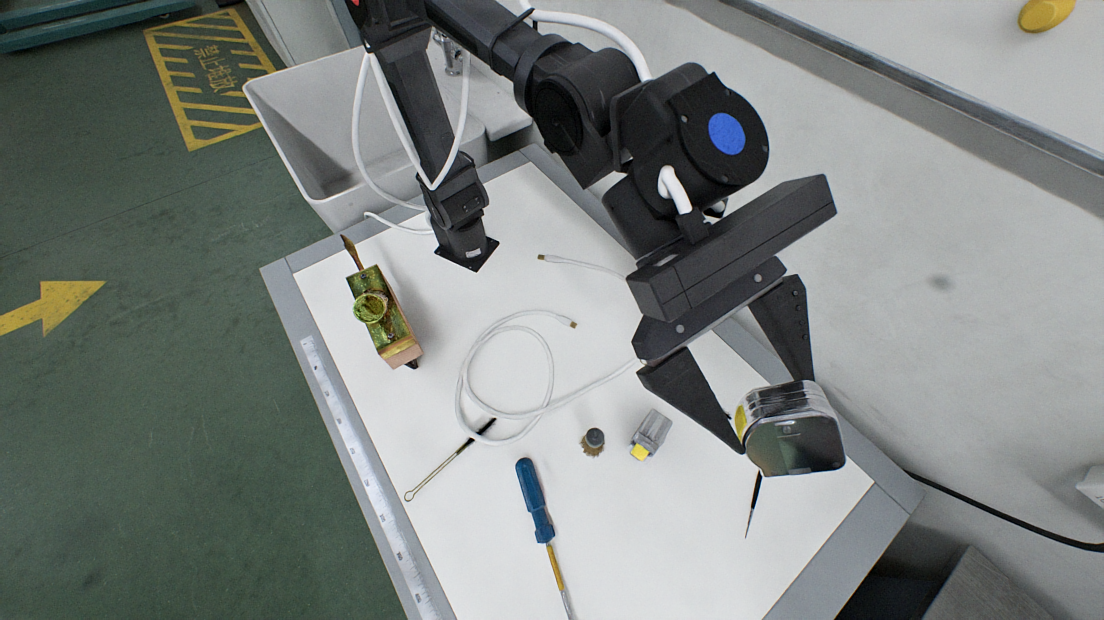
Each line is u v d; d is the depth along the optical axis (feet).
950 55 1.005
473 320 2.114
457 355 2.005
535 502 1.586
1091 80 0.853
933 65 1.039
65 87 8.040
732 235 0.678
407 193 2.734
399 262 2.321
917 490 1.683
